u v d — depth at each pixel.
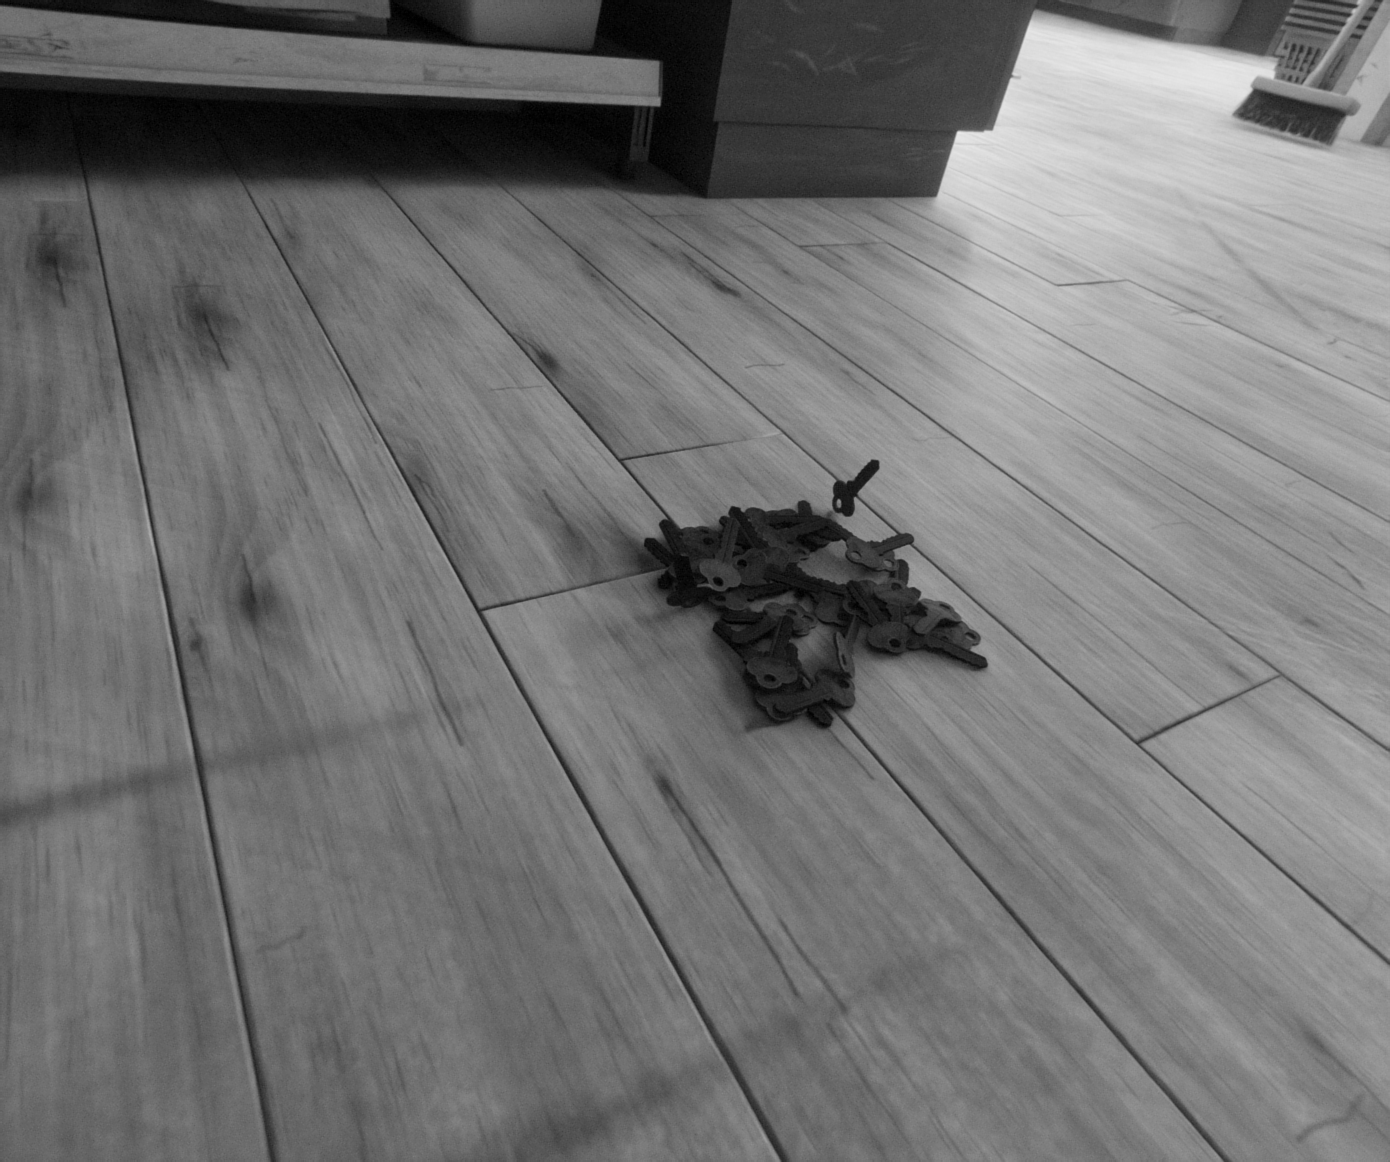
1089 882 0.377
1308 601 0.578
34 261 0.694
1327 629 0.556
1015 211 1.297
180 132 1.005
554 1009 0.303
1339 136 2.536
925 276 0.995
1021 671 0.480
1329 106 2.265
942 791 0.405
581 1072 0.288
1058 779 0.422
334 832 0.343
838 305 0.879
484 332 0.712
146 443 0.526
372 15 0.856
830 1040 0.308
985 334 0.878
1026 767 0.425
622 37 1.177
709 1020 0.308
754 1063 0.298
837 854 0.370
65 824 0.330
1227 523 0.645
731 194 1.119
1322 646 0.540
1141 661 0.502
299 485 0.516
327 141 1.063
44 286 0.663
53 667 0.386
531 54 0.926
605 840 0.360
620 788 0.380
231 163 0.952
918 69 1.140
